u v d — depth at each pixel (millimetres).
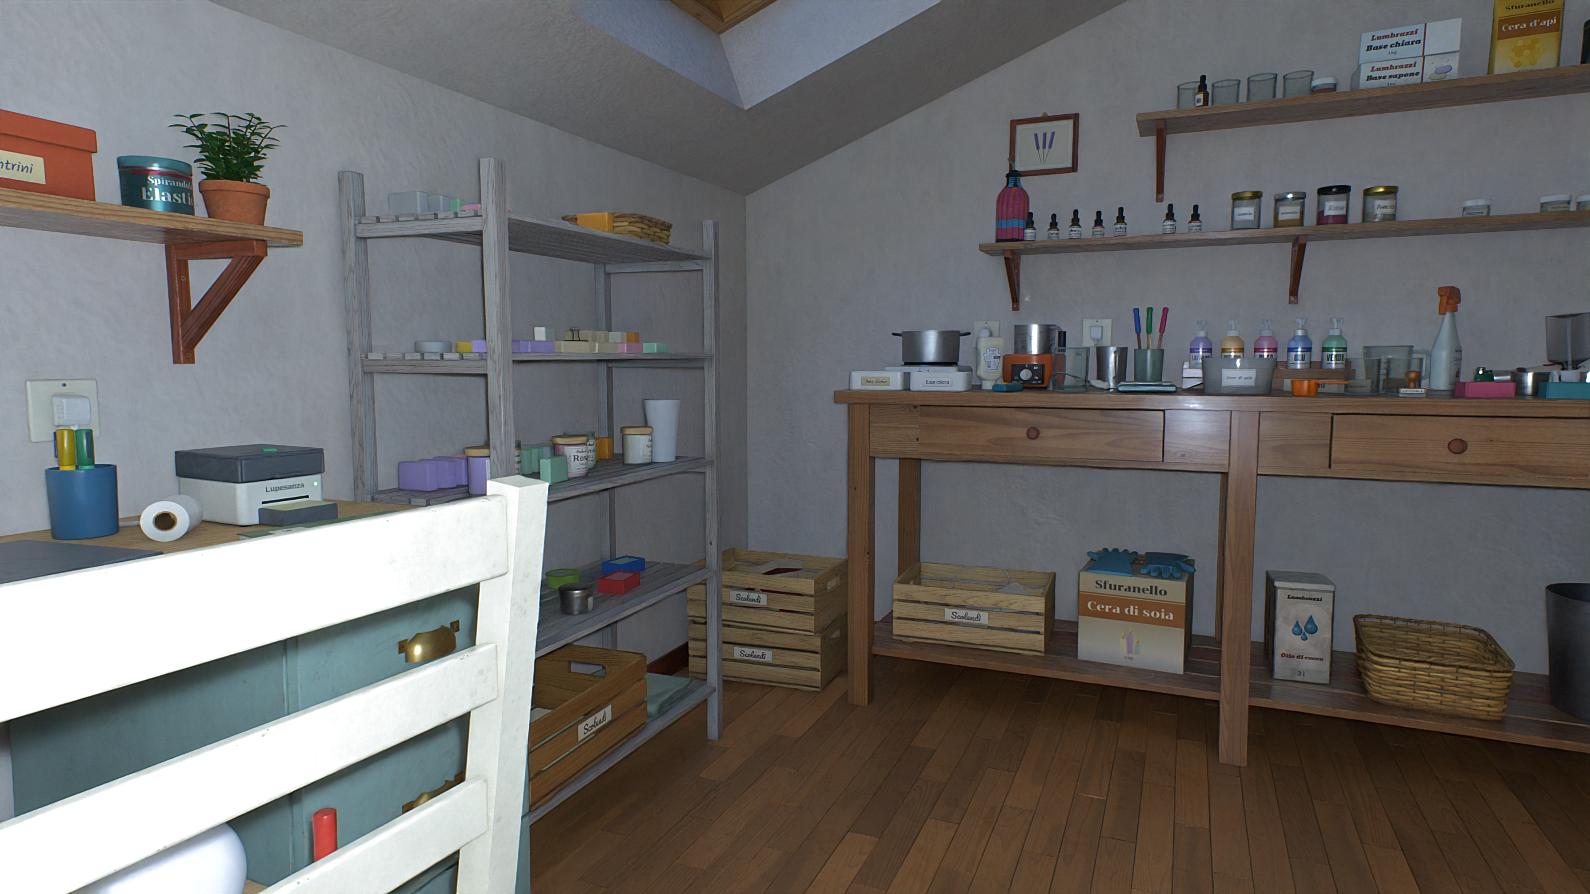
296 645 1036
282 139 1601
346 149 1718
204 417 1492
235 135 1458
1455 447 1987
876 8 2371
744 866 1800
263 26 1566
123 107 1373
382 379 1807
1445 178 2462
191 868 792
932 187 2974
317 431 1679
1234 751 2245
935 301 3001
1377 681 2212
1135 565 2565
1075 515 2889
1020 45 2759
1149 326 2649
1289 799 2084
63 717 1201
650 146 2554
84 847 482
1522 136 2396
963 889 1726
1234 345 2581
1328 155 2555
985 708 2592
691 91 2318
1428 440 2029
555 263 2279
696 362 2311
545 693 2188
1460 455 2010
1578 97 2350
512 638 727
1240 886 1747
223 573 522
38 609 447
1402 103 2402
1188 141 2682
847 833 1922
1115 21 2730
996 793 2096
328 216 1687
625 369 2576
